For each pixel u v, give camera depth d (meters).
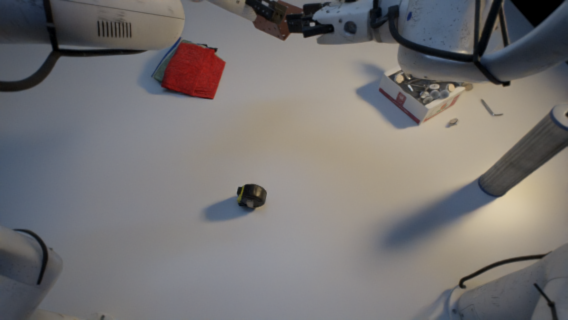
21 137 0.826
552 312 0.330
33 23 0.258
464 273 0.628
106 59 1.004
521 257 0.483
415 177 0.754
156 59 1.004
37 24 0.259
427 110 0.796
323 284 0.617
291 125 0.848
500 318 0.474
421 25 0.316
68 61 0.998
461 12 0.300
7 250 0.325
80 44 0.283
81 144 0.813
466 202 0.716
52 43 0.273
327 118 0.861
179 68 0.899
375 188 0.737
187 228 0.683
